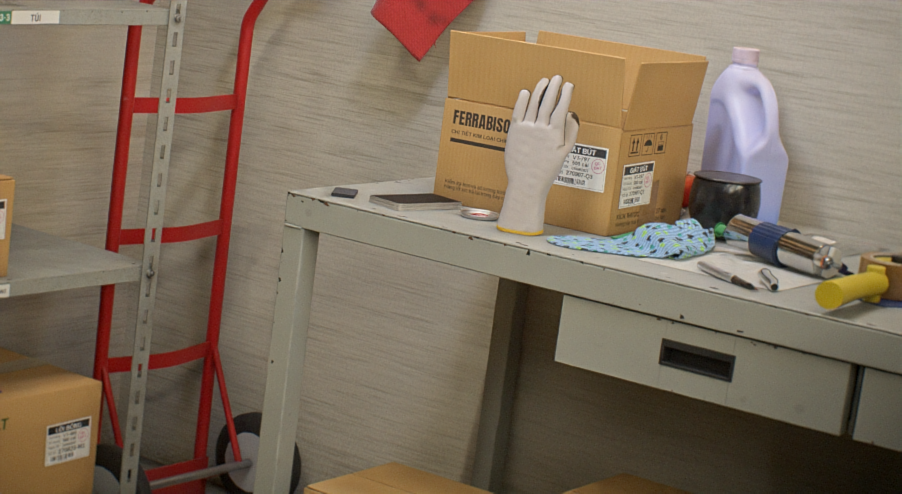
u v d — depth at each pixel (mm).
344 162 3721
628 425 3362
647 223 2937
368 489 2999
